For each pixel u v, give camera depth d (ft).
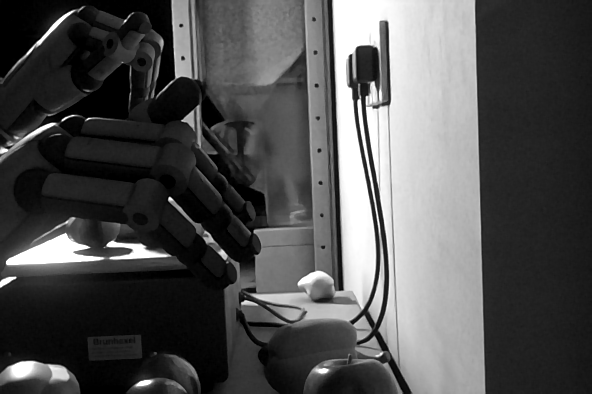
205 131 5.798
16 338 2.600
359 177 4.218
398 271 2.939
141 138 1.310
